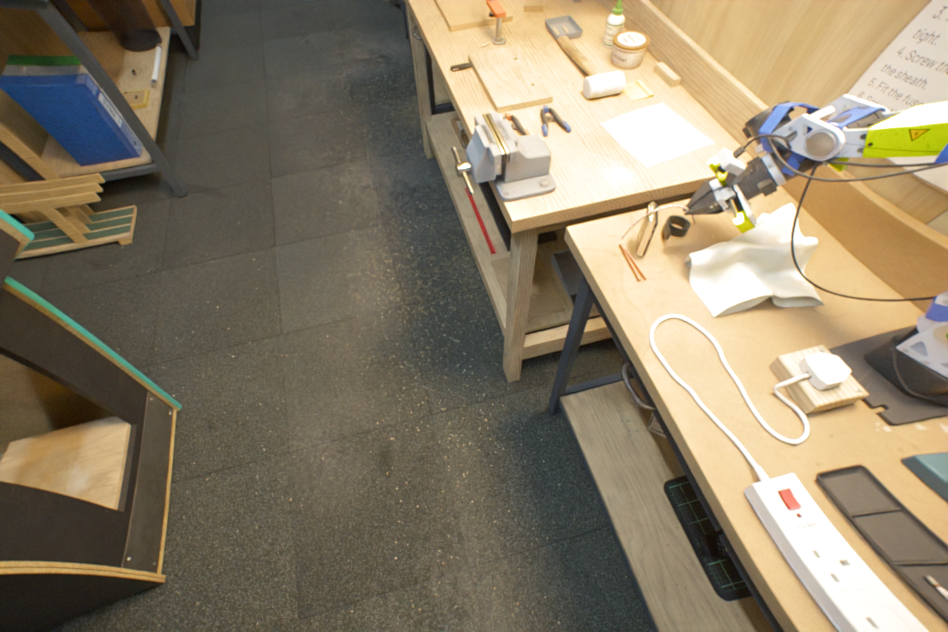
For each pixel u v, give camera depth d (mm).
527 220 1059
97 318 2075
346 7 3652
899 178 870
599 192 1085
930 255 840
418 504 1576
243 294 2112
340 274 2151
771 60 1044
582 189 1093
